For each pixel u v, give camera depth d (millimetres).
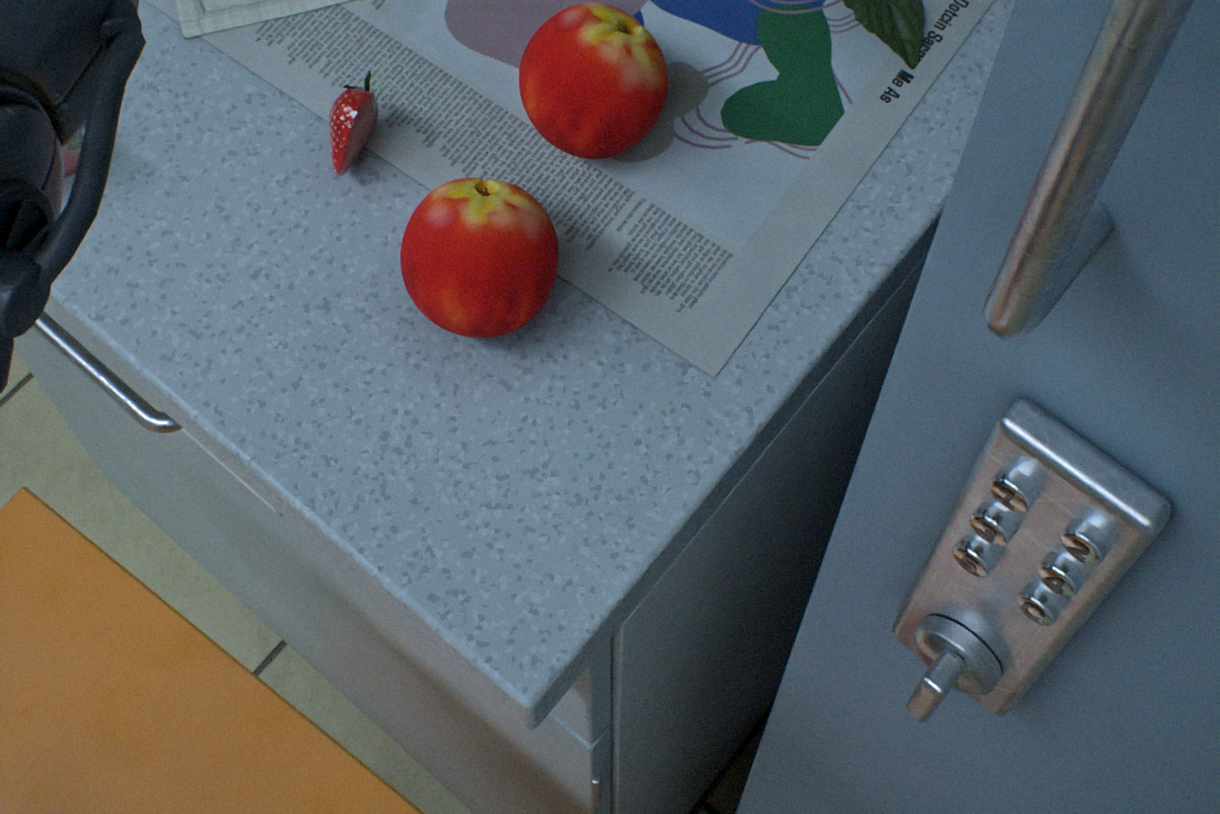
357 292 702
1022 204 345
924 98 749
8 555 830
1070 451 390
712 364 686
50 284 307
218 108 745
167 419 783
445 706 1049
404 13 769
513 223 644
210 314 697
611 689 772
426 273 645
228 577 1398
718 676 1026
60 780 778
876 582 551
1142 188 315
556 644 632
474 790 1265
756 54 759
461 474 664
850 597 578
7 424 1666
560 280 705
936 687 485
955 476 455
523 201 656
